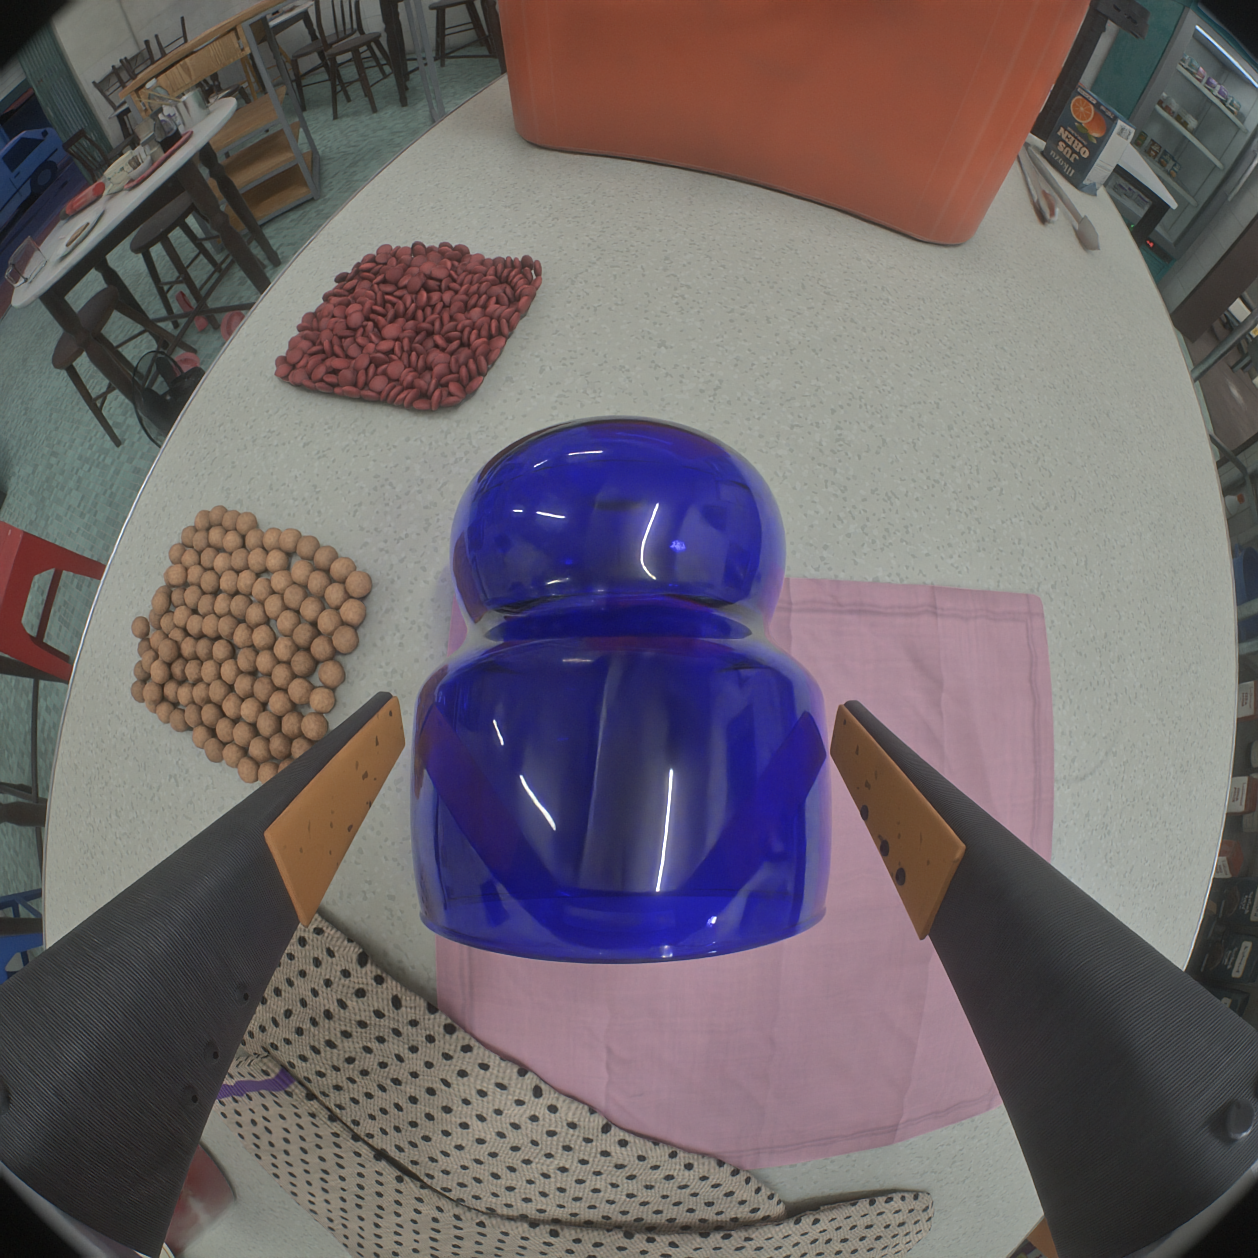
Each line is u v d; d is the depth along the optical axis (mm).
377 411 191
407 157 242
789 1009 142
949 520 183
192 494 184
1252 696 737
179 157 556
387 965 145
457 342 189
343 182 1516
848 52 132
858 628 172
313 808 63
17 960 686
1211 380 1426
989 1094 128
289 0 592
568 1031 140
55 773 152
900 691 167
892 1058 135
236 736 151
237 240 881
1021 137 141
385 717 89
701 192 227
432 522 180
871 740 82
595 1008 141
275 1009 127
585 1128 123
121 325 1386
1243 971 498
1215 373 1448
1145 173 716
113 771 155
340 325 190
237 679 156
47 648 954
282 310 208
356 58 1364
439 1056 130
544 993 144
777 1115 131
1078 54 385
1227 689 168
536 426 189
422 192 229
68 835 146
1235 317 1211
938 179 180
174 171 566
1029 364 206
